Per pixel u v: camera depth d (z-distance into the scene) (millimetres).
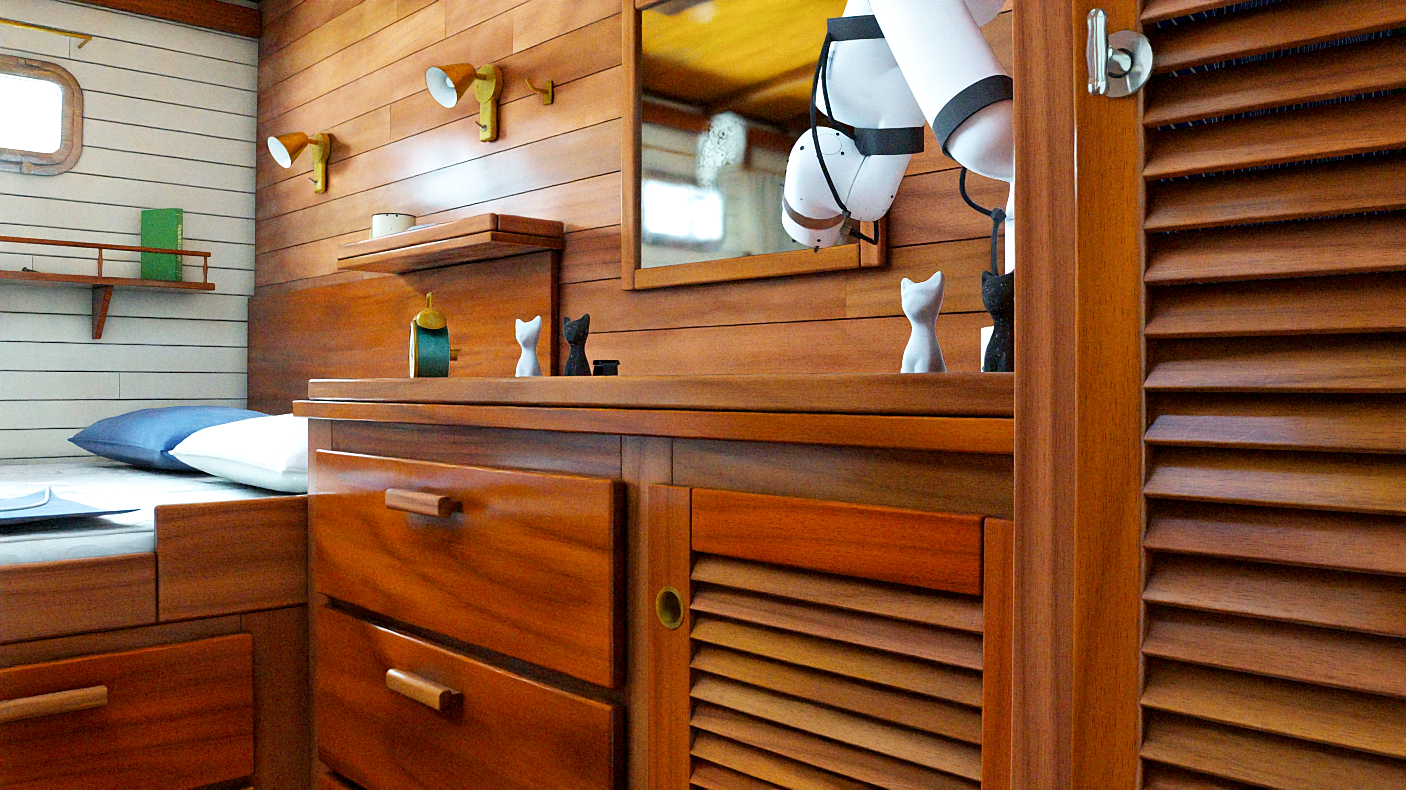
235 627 1478
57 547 1344
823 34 1443
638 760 1011
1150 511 503
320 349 2542
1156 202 502
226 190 2849
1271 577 466
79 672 1320
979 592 726
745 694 893
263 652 1505
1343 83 437
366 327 2372
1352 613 436
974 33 909
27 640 1297
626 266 1723
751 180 1539
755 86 1534
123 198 2659
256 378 2828
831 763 820
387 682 1263
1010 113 889
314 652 1527
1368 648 437
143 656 1373
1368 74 432
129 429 2250
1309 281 458
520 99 1978
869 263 1376
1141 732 500
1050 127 555
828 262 1424
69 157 2566
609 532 1012
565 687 1078
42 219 2532
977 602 738
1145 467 501
